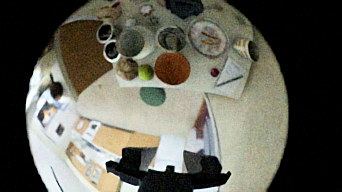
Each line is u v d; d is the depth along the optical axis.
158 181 0.053
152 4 0.093
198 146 1.833
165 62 0.262
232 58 0.169
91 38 0.277
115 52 0.256
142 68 0.264
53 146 1.266
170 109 1.472
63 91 0.304
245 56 0.102
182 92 1.166
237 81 0.215
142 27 0.132
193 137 1.551
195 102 1.229
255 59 0.075
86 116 2.877
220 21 0.080
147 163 0.119
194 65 0.252
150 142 2.087
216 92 0.299
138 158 0.095
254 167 0.105
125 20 0.150
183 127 1.765
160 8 0.107
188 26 0.142
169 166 0.071
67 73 0.231
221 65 0.211
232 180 0.206
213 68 0.225
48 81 0.168
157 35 0.155
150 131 2.219
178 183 0.050
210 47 0.177
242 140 0.245
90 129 2.443
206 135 1.244
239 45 0.094
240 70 0.177
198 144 1.869
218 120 0.558
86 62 0.345
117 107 1.794
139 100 1.484
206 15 0.087
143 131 2.317
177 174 0.061
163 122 1.795
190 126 1.686
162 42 0.207
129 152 0.097
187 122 1.617
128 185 1.736
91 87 1.484
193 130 1.659
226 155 0.354
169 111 1.514
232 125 0.359
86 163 1.780
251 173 0.106
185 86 0.327
